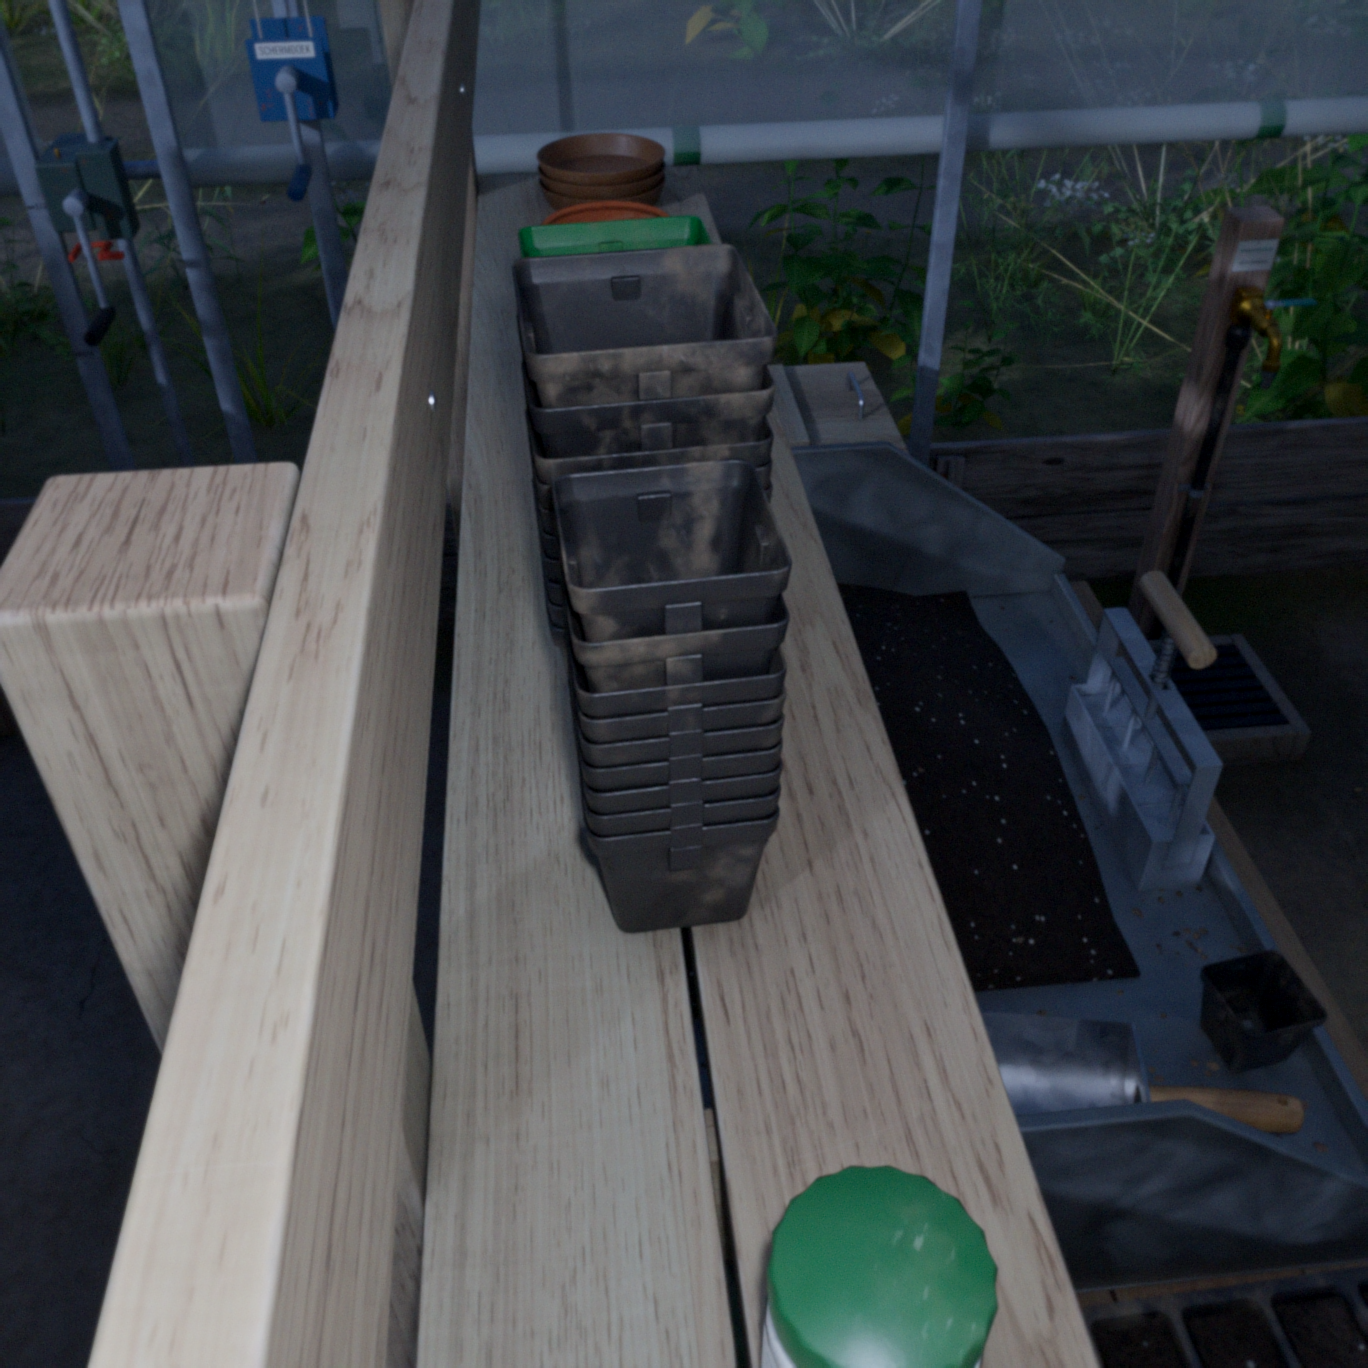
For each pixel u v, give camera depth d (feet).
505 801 1.877
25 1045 6.971
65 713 0.951
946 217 8.102
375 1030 0.807
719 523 1.531
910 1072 1.523
